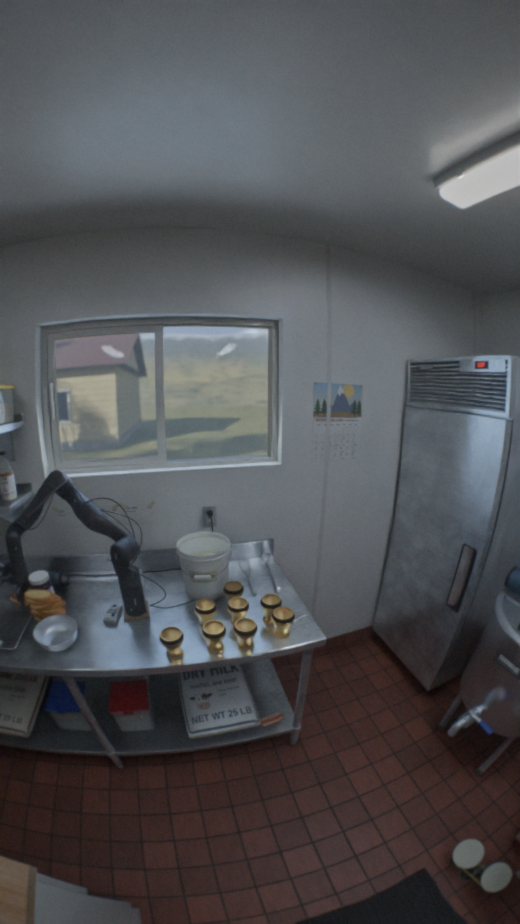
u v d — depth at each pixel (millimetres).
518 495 1177
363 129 526
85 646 951
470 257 1203
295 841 739
